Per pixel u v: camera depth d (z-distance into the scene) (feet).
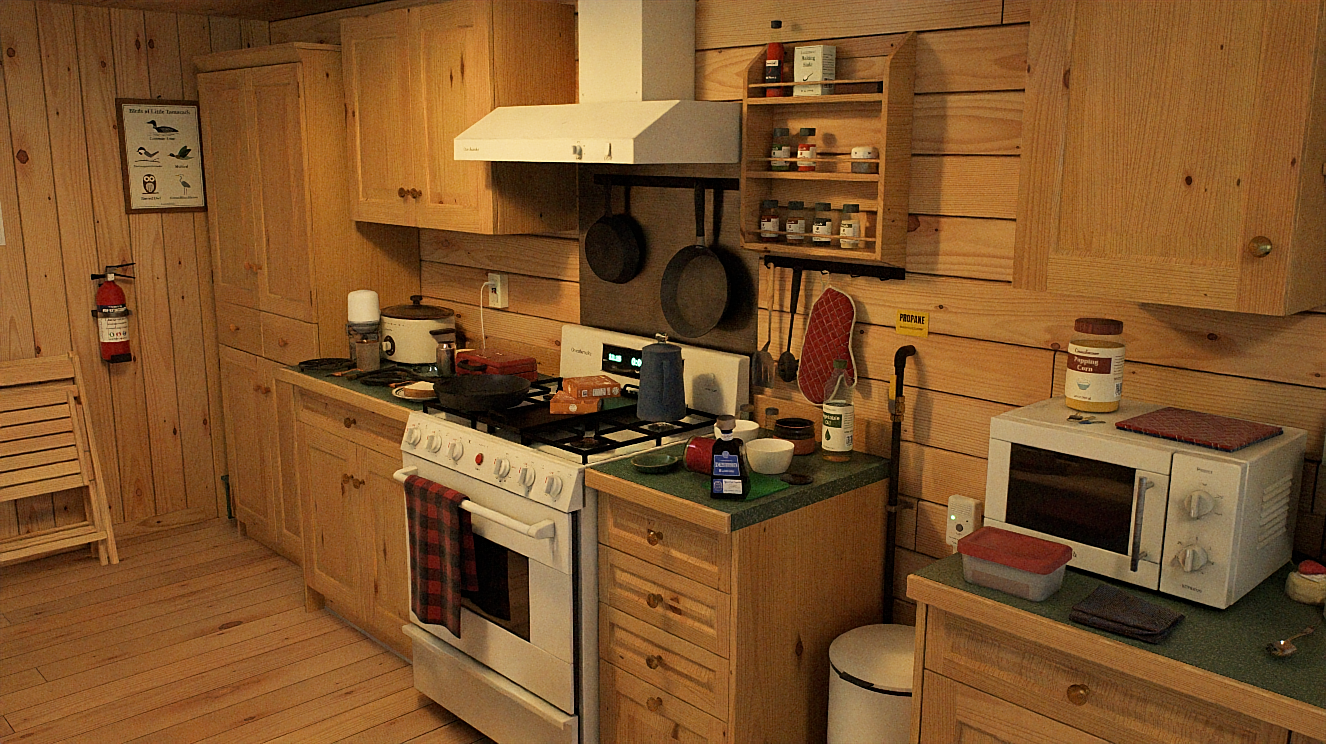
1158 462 5.974
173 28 14.812
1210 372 7.017
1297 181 5.521
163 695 11.008
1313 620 5.822
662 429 9.698
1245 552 5.922
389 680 11.340
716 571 7.771
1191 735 5.459
